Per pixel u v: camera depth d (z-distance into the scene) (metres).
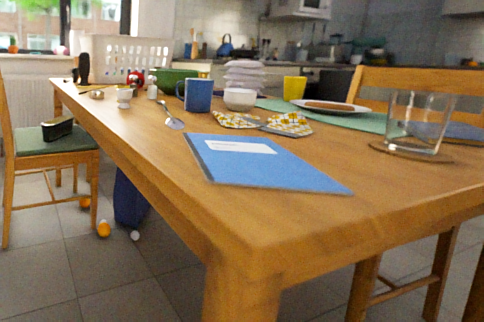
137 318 0.893
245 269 0.218
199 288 1.018
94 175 1.284
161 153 0.410
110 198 1.647
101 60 1.385
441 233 0.848
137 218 1.344
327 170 0.365
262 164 0.368
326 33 3.404
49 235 1.290
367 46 3.233
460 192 0.317
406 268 1.152
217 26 2.815
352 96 1.116
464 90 0.838
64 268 1.093
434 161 0.405
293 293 1.009
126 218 1.341
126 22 2.631
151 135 0.505
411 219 0.286
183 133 0.511
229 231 0.234
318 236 0.231
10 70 2.206
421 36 3.101
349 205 0.276
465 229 1.445
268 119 0.662
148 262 1.140
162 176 0.345
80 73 1.313
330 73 2.321
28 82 2.178
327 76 2.368
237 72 1.123
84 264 1.118
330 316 0.922
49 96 2.262
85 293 0.981
